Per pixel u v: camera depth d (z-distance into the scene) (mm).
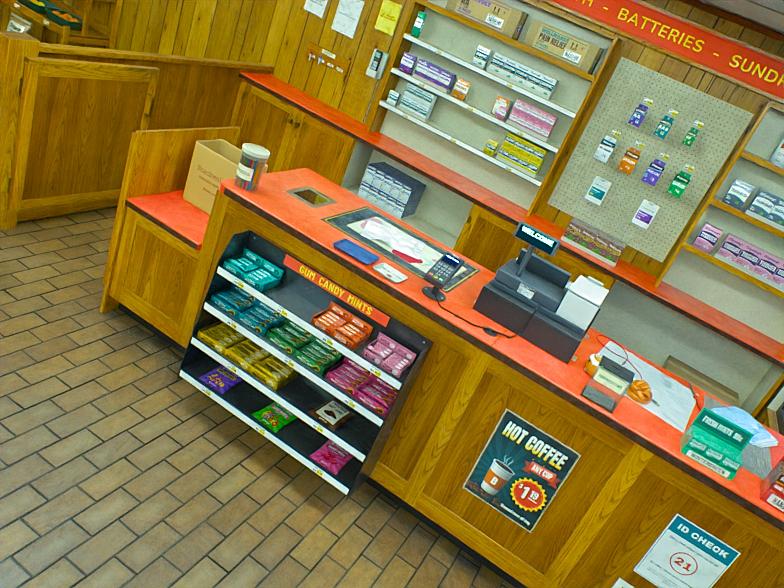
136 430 2555
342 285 2496
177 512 2302
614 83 3741
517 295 2435
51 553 2006
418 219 4442
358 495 2705
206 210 3002
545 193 4087
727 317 3763
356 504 2657
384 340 2438
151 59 3695
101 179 3706
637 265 3960
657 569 2244
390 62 4305
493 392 2342
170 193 3047
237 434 2744
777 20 3036
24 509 2096
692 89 3581
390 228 2865
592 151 3885
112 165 3721
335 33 4419
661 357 4028
